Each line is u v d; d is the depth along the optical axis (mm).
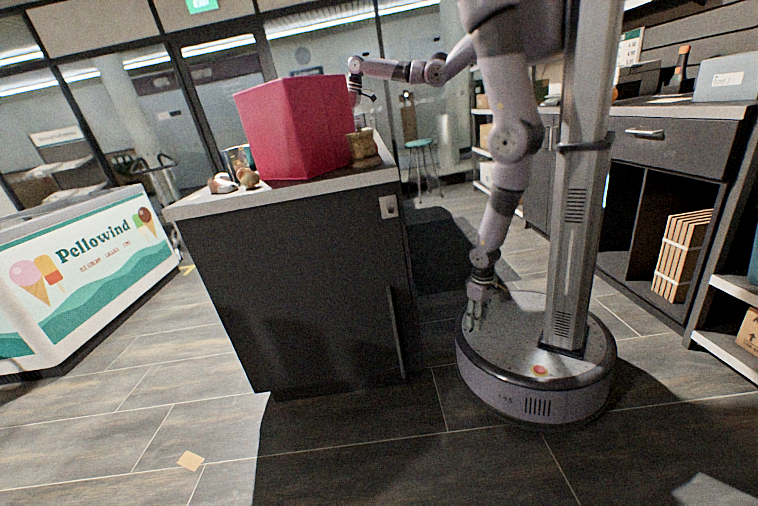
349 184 907
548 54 682
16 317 1595
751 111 889
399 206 955
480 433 1071
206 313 2138
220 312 1107
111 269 2165
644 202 1322
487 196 3312
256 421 1276
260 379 1246
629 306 1488
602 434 999
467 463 992
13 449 1368
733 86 979
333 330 1148
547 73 2458
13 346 1660
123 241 2303
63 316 1803
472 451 1022
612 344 1000
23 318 1614
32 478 1221
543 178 2003
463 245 2370
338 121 1014
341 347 1183
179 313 2205
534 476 928
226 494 1037
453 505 898
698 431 958
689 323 1196
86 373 1768
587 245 827
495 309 1250
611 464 921
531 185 2173
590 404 948
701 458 895
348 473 1029
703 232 1165
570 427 967
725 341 1112
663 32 1472
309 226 975
